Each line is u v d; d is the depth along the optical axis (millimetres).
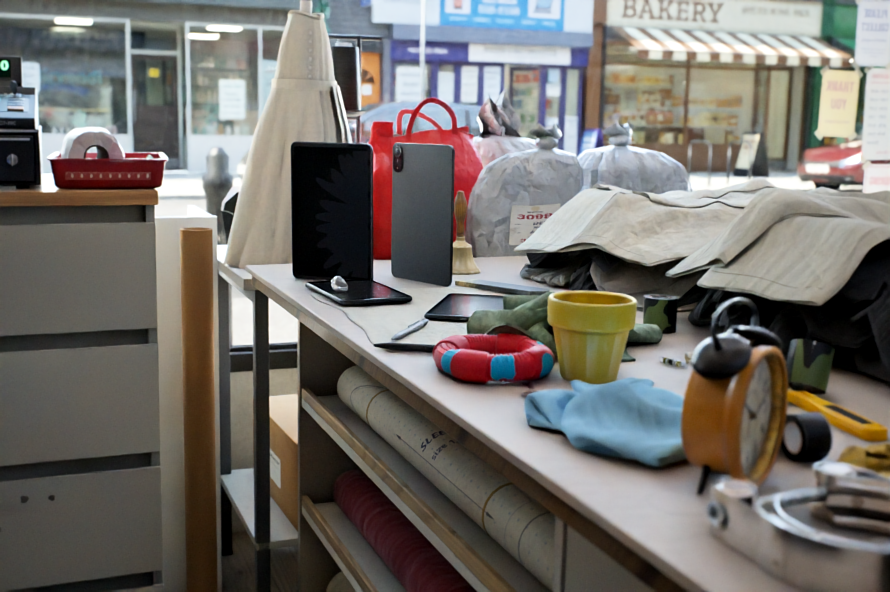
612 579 1020
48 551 1836
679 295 1745
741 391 847
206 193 4343
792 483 909
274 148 2293
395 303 1731
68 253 1774
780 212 1418
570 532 1097
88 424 1828
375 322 1571
